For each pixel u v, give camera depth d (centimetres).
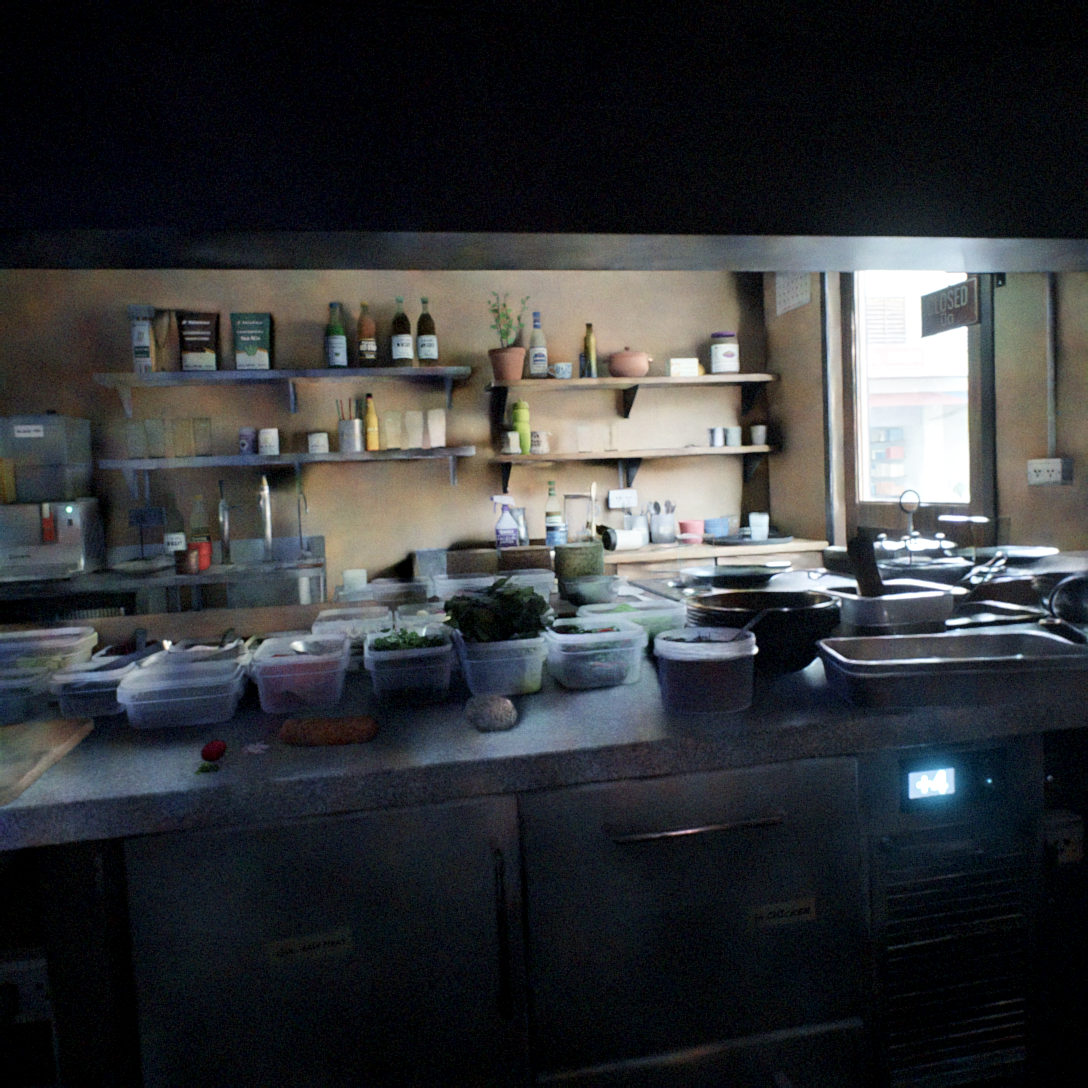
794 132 150.8
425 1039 99.5
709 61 150.3
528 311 384.5
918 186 155.8
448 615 128.1
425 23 140.8
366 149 137.1
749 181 149.6
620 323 392.9
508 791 94.5
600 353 391.8
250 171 134.0
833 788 107.9
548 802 100.9
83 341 350.3
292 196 135.3
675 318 397.7
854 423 345.1
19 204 128.0
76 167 129.2
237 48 135.5
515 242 147.7
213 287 358.7
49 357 348.2
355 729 99.6
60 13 130.5
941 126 156.1
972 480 280.7
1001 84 161.3
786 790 106.7
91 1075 90.0
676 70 149.2
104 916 89.4
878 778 110.6
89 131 129.3
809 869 107.8
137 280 353.0
